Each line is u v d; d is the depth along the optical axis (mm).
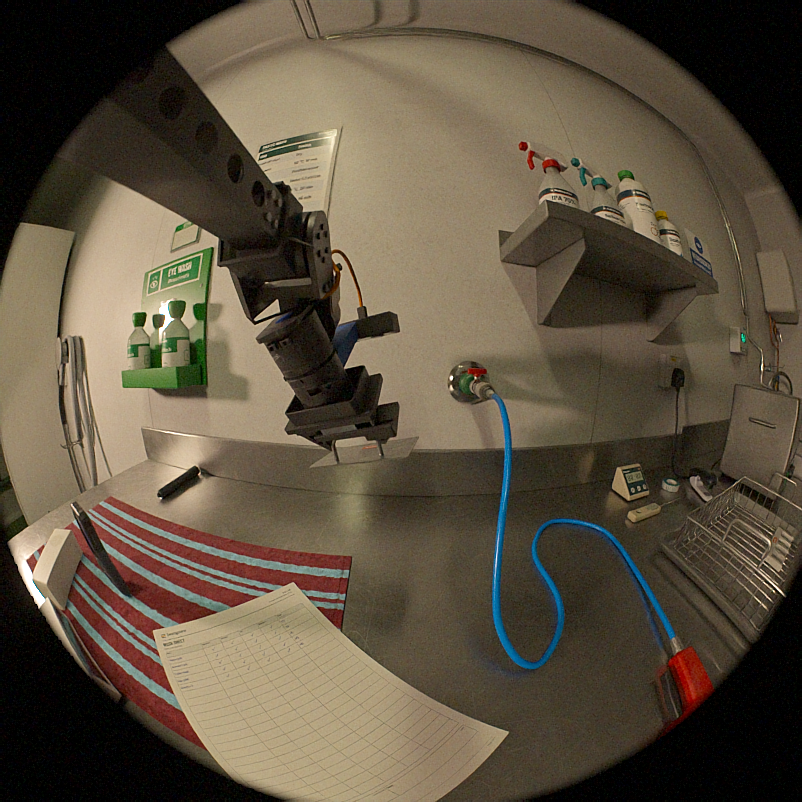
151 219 404
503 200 426
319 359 224
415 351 478
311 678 126
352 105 373
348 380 263
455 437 504
